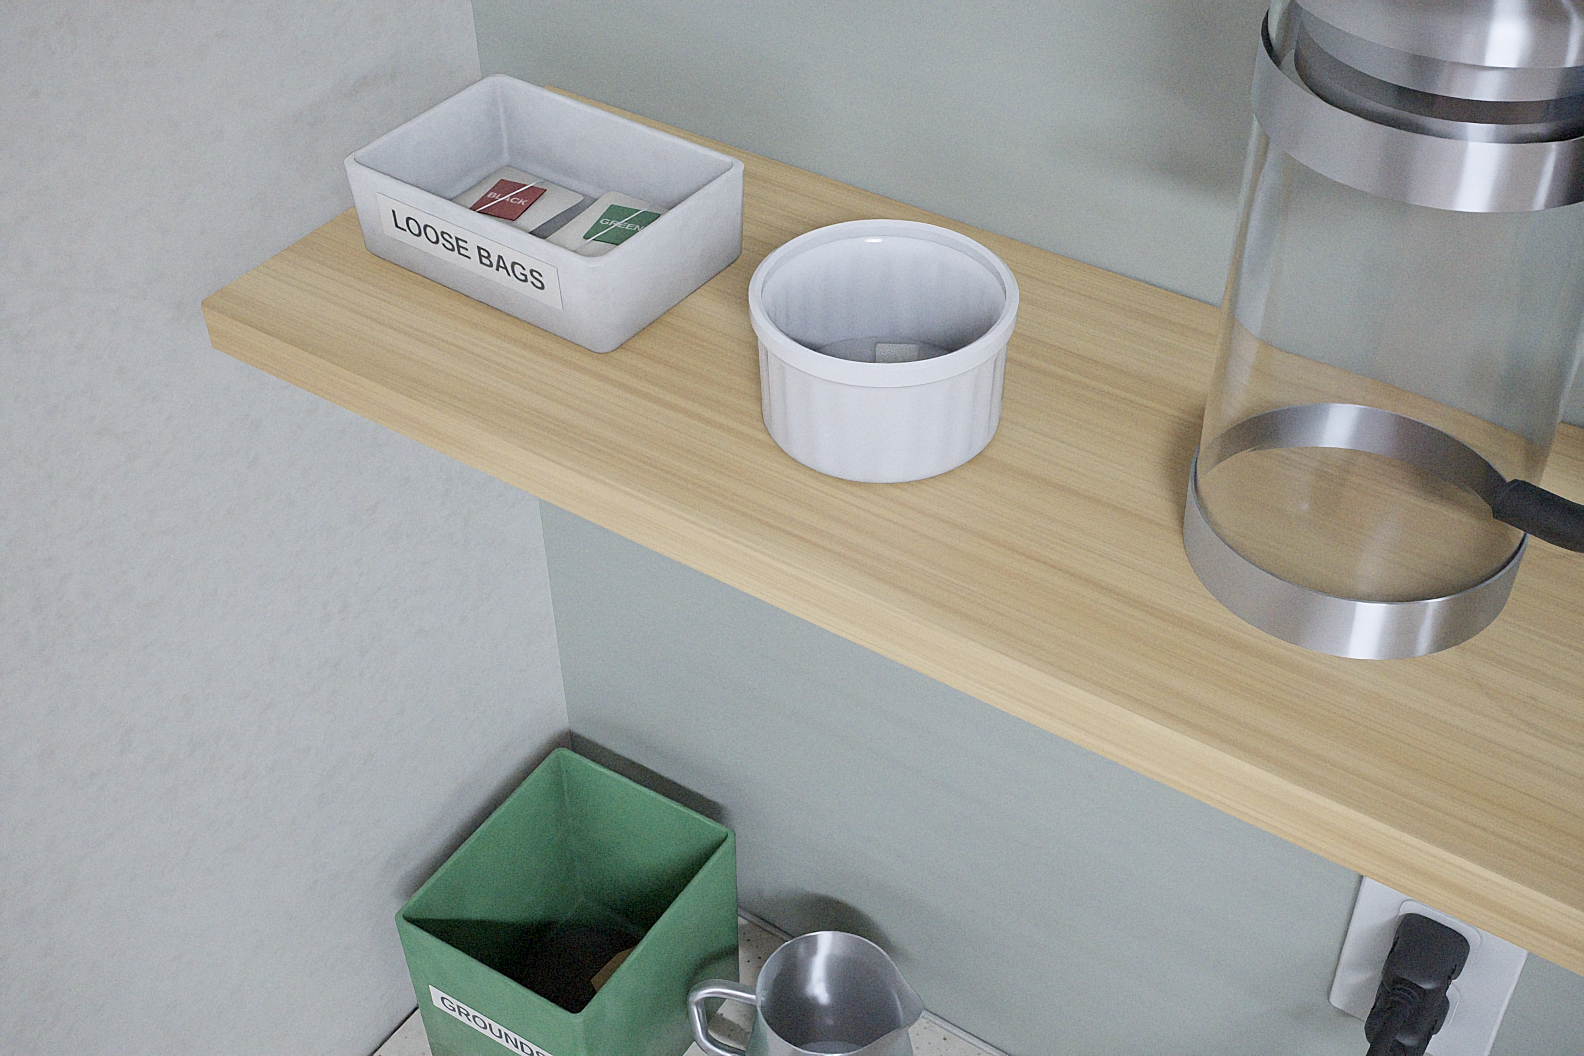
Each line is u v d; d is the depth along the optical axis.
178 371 0.750
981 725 0.888
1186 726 0.521
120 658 0.781
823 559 0.576
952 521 0.589
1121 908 0.904
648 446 0.620
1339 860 0.509
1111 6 0.635
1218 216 0.656
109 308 0.709
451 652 0.981
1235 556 0.543
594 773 1.032
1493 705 0.525
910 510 0.593
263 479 0.814
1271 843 0.818
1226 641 0.546
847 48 0.709
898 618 0.560
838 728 0.956
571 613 1.040
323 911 0.969
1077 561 0.574
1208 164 0.647
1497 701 0.526
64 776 0.779
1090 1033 0.978
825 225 0.721
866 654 0.909
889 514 0.592
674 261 0.666
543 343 0.666
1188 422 0.625
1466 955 0.770
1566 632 0.546
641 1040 0.978
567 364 0.656
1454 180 0.439
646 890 1.072
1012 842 0.925
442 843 1.041
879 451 0.592
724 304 0.682
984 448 0.616
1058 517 0.589
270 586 0.843
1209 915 0.869
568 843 1.083
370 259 0.709
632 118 0.788
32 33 0.638
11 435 0.692
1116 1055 0.975
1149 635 0.549
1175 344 0.658
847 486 0.603
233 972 0.924
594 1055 0.933
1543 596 0.558
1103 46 0.645
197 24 0.695
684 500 0.599
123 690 0.789
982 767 0.906
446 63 0.815
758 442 0.621
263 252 0.765
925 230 0.628
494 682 1.026
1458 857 0.485
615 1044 0.951
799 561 0.576
